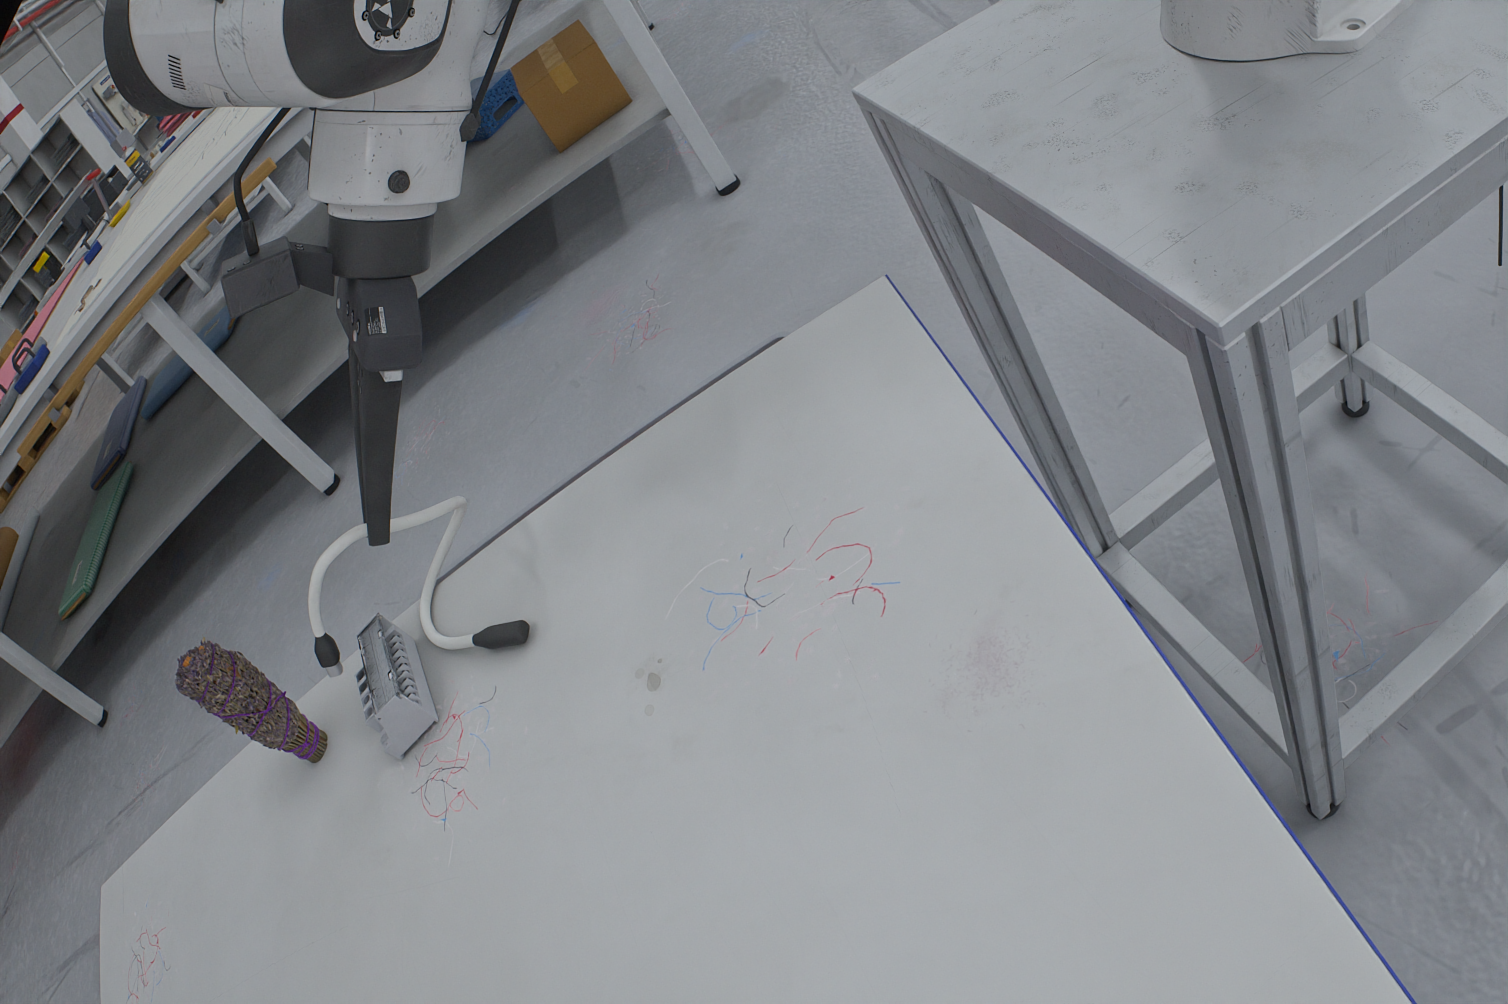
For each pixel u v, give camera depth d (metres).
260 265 0.368
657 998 0.391
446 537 0.593
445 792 0.491
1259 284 0.490
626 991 0.396
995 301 0.907
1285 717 0.902
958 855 0.396
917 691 0.445
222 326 2.506
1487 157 0.532
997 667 0.440
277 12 0.265
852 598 0.483
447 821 0.479
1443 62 0.558
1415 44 0.576
